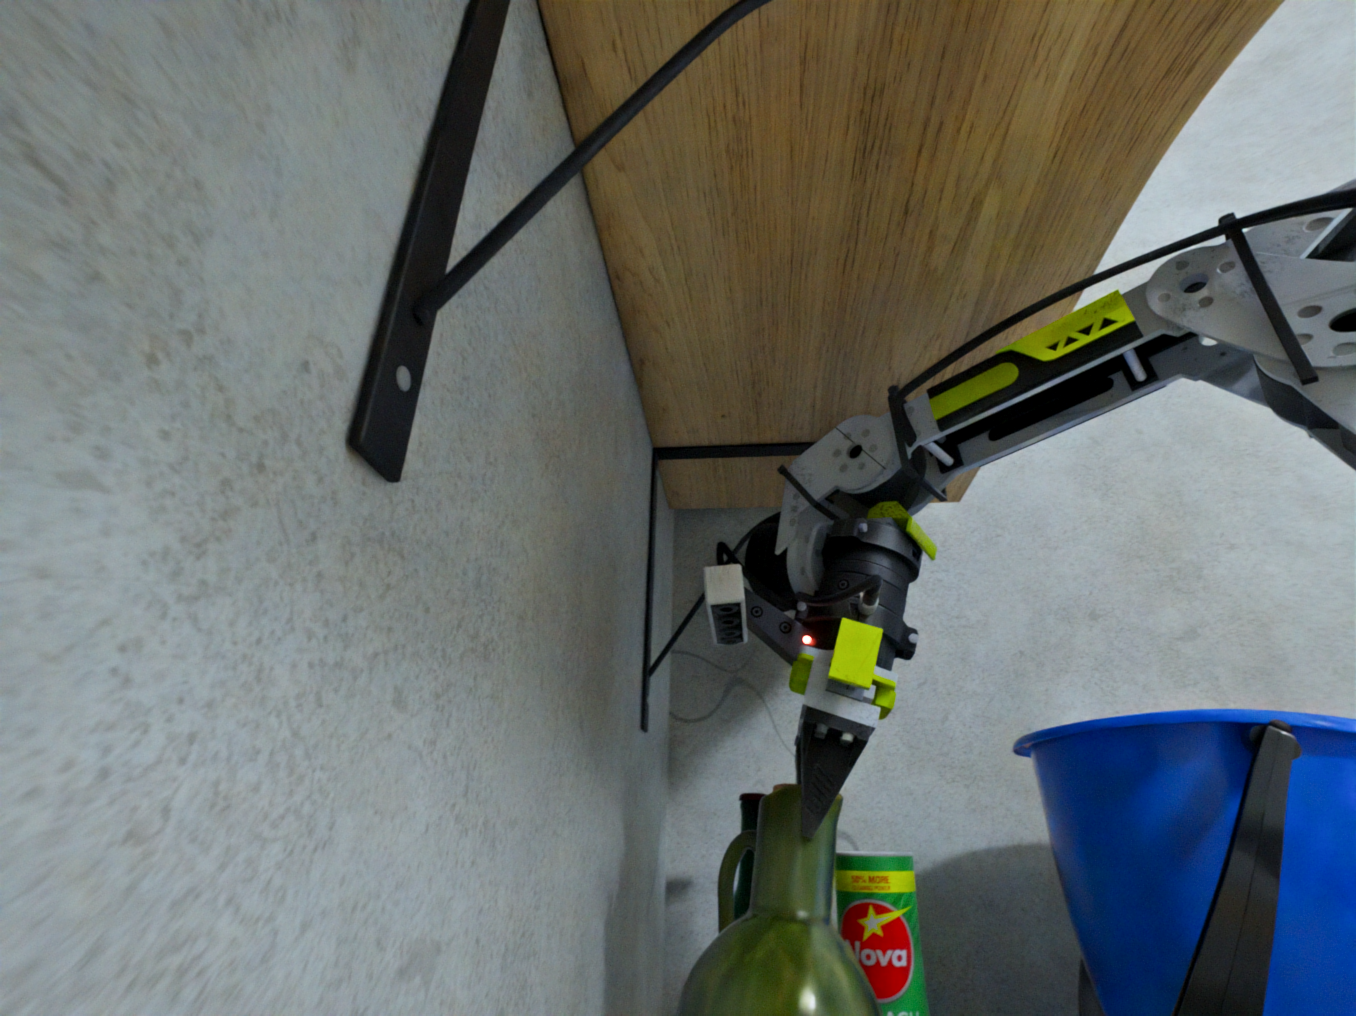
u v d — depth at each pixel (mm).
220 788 128
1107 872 486
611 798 490
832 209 463
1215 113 1190
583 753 412
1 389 95
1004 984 691
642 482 674
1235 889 402
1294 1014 422
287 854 146
